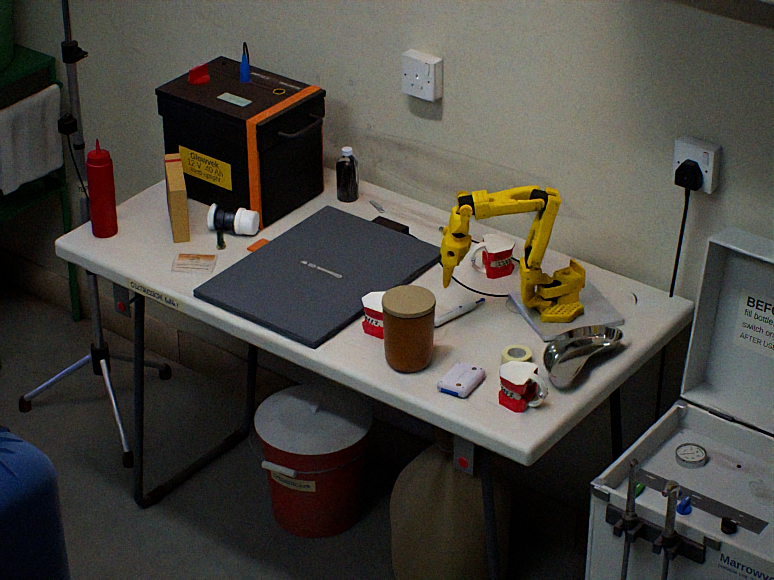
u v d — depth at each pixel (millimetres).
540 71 3469
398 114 3755
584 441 3797
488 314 3392
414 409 3162
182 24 4067
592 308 3380
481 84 3577
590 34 3356
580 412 3139
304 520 3940
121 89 4300
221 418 4372
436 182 3765
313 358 3282
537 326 3328
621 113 3386
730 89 3207
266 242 3603
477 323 3365
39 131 4318
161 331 4571
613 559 3163
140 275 3530
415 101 3710
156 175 4347
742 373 3338
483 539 3675
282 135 3600
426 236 3651
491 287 3476
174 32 4096
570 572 3861
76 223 4637
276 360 4342
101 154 3588
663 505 3145
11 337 4695
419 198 3816
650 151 3378
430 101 3637
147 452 4254
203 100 3662
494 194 3260
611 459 3768
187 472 4151
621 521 3068
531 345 3298
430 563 3682
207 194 3755
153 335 4600
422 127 3727
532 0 3410
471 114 3627
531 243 3273
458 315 3379
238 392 4468
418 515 3672
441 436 3643
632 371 3270
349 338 3325
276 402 3962
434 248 3569
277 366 4349
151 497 4068
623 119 3388
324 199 3791
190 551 3936
